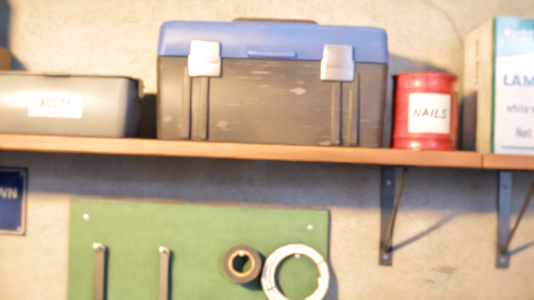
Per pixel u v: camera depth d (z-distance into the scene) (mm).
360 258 1217
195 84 1049
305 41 1043
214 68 1042
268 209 1213
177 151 1012
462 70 1223
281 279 1208
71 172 1238
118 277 1217
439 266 1213
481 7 1226
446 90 1040
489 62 1057
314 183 1224
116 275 1217
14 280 1235
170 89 1051
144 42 1242
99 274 1201
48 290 1232
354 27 1045
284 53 1037
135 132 1151
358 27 1044
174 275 1214
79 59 1245
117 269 1218
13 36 1250
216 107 1048
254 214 1214
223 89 1047
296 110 1042
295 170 1226
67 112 1057
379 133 1039
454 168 1218
